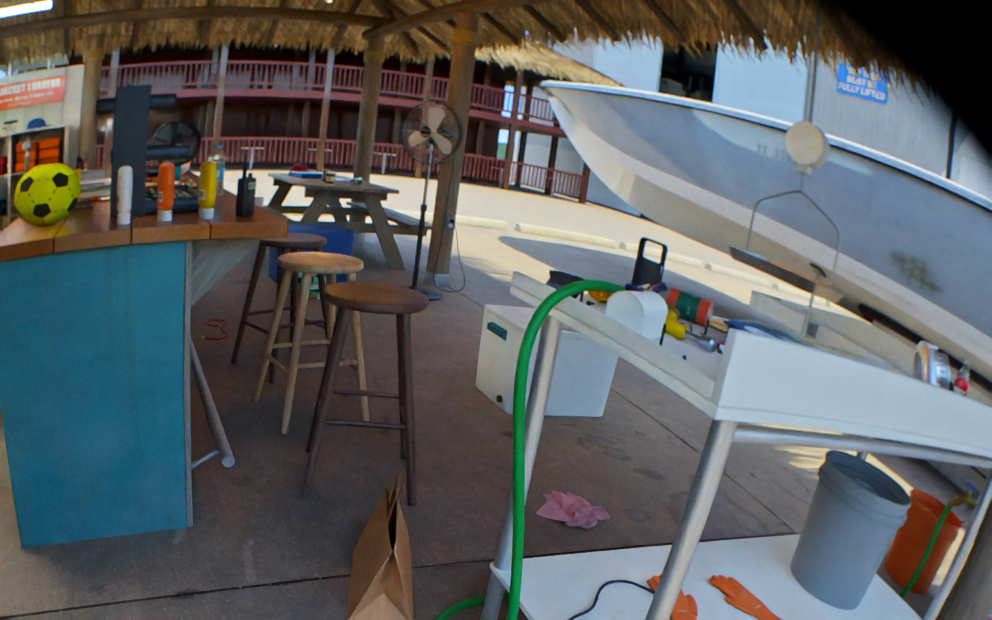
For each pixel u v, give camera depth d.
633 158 5.456
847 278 3.630
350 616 1.850
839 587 1.652
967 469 3.624
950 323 2.885
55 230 1.567
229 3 4.891
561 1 3.399
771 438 0.957
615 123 5.445
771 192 3.966
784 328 5.163
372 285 2.172
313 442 2.239
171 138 2.431
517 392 1.154
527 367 1.131
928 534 2.197
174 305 1.711
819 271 4.006
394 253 5.545
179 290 1.689
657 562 1.754
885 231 3.108
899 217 2.936
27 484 1.880
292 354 2.573
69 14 4.358
